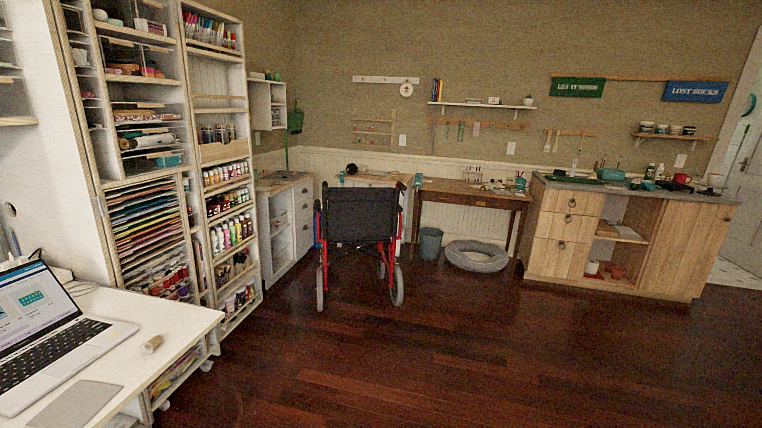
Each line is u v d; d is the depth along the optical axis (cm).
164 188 138.3
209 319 104.4
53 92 99.4
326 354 195.7
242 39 173.2
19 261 109.4
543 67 285.1
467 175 327.6
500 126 305.4
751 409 173.3
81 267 120.4
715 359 208.1
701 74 261.6
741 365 204.2
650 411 169.0
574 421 161.3
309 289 261.7
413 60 307.5
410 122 325.0
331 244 345.6
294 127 332.4
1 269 107.9
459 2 285.1
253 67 269.3
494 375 186.7
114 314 104.4
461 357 198.8
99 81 108.3
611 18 264.2
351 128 340.7
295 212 275.6
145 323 101.1
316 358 192.3
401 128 328.8
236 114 186.5
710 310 261.5
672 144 280.0
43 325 93.0
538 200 277.4
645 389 182.5
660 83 269.4
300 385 173.6
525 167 310.2
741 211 348.1
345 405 163.5
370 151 341.6
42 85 99.6
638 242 261.4
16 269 92.8
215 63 171.1
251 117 271.0
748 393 183.4
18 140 108.7
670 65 264.4
